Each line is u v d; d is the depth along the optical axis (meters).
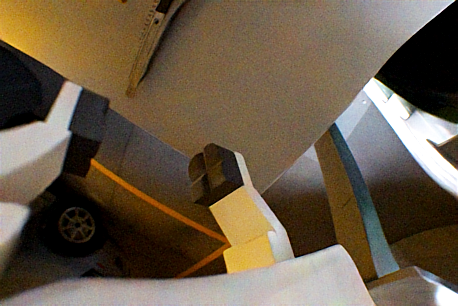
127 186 1.664
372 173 1.256
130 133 1.354
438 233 1.454
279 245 0.068
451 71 0.225
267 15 0.144
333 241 1.717
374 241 0.394
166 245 2.114
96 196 1.861
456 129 0.226
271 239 0.066
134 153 1.447
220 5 0.144
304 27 0.144
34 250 1.371
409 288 0.204
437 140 0.304
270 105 0.188
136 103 0.204
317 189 1.395
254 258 0.066
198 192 0.077
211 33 0.159
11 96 1.073
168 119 0.210
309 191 1.414
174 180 1.531
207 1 0.143
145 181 1.590
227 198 0.078
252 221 0.075
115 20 0.155
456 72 0.220
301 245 1.788
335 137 0.778
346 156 0.685
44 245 1.419
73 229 1.704
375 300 0.241
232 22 0.151
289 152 0.212
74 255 1.588
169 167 1.468
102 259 1.688
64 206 1.732
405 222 1.491
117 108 0.210
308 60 0.160
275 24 0.147
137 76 0.178
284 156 0.215
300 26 0.145
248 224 0.076
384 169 1.222
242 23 0.151
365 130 1.101
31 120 1.298
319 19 0.137
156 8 0.138
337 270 0.073
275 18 0.144
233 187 0.075
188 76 0.183
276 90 0.179
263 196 1.494
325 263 0.069
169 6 0.139
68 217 1.709
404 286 0.203
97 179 1.700
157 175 1.531
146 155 1.440
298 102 0.182
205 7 0.146
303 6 0.134
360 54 0.146
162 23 0.148
